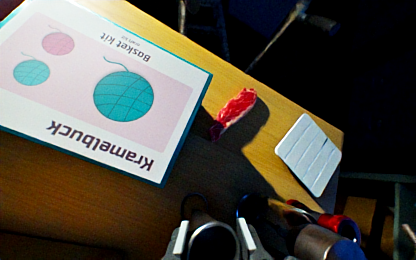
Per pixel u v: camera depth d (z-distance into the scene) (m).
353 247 0.115
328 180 0.280
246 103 0.275
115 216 0.195
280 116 0.301
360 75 1.581
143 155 0.142
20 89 0.128
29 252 0.149
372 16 1.699
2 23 0.135
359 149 1.259
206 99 0.266
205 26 0.931
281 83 1.356
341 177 1.267
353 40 1.798
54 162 0.191
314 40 1.612
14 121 0.122
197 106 0.168
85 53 0.148
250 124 0.279
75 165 0.196
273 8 1.199
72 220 0.183
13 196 0.174
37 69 0.134
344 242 0.114
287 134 0.278
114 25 0.162
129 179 0.209
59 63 0.140
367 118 1.316
